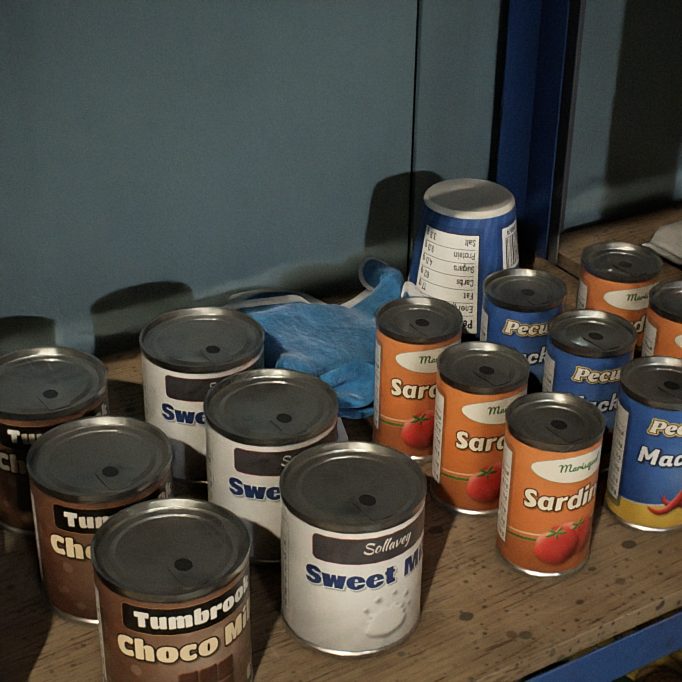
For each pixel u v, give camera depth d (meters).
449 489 0.798
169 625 0.618
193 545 0.646
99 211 0.930
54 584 0.711
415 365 0.815
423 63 1.019
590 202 1.175
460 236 0.919
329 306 0.956
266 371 0.781
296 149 0.993
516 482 0.732
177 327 0.830
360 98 1.003
